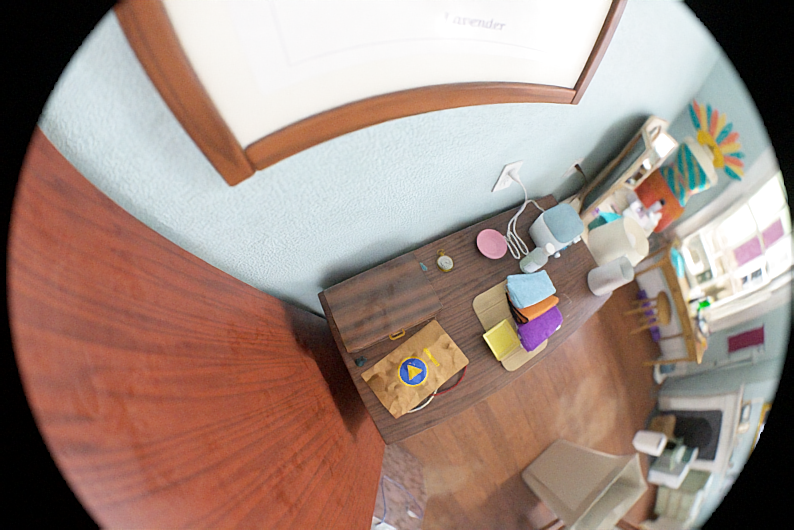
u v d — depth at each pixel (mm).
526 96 260
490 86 230
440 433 1262
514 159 480
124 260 116
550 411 1268
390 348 580
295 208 337
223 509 89
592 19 98
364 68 170
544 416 1260
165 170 148
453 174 448
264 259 411
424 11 120
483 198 616
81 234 54
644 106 359
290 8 79
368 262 670
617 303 1517
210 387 191
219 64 93
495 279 639
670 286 917
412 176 401
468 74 214
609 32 105
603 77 242
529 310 567
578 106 337
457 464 1178
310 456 302
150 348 125
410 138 311
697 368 769
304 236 416
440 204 545
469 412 1305
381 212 467
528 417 1268
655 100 319
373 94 206
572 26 125
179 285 205
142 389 94
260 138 189
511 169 510
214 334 246
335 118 206
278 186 280
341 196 367
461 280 639
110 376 63
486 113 309
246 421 218
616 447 1054
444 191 497
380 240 580
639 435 1004
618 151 699
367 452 552
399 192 431
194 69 80
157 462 64
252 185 252
